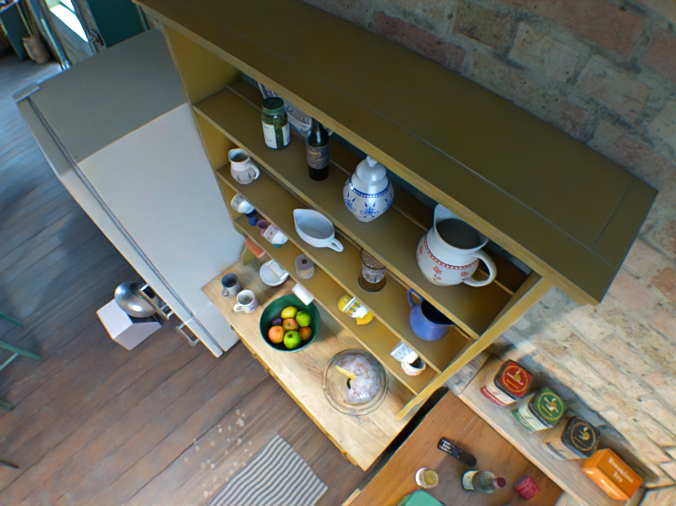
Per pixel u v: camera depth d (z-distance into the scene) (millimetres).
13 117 3888
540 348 908
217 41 659
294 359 1600
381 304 1030
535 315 846
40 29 4261
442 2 548
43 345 2448
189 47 938
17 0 4006
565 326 793
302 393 1524
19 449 2056
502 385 908
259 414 2269
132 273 2786
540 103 540
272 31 679
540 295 500
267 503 1992
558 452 892
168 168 1206
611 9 387
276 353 1613
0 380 2289
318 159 836
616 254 416
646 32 374
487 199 457
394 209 856
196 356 2458
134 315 2270
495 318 697
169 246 1440
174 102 1100
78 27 2639
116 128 1035
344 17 711
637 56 401
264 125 895
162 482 2031
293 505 1990
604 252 417
